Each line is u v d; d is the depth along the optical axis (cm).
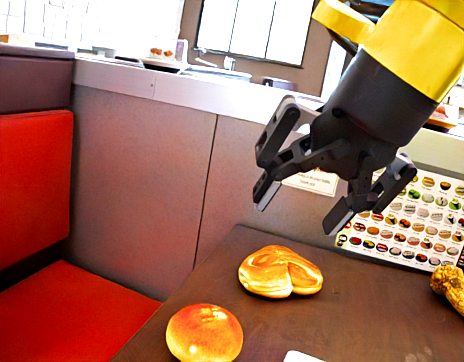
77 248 102.5
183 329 40.4
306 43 485.7
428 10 21.0
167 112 85.1
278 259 61.4
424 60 21.9
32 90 76.5
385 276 71.9
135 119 87.8
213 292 56.3
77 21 323.6
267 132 28.4
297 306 56.8
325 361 45.2
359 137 27.9
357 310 58.4
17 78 71.5
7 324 70.1
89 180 95.7
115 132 90.2
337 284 65.8
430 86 22.7
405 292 66.6
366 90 24.3
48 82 80.7
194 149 85.2
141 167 90.1
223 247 71.7
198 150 84.9
